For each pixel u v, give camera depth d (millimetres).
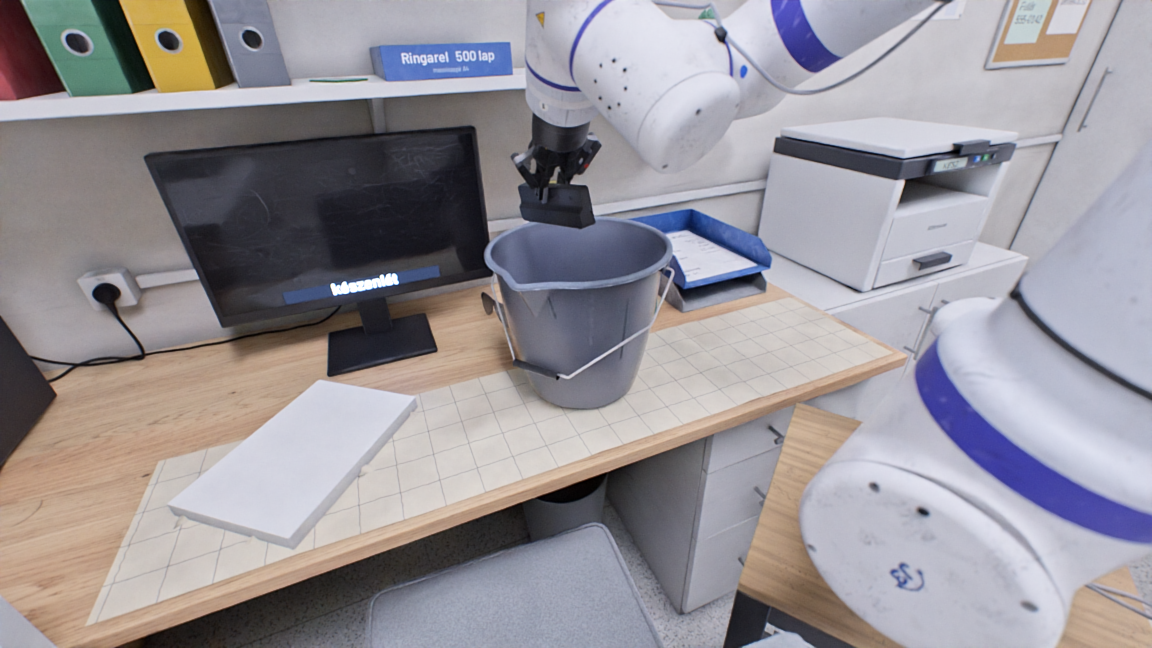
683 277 1108
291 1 906
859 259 1234
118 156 910
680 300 1141
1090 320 243
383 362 991
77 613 565
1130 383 233
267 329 1140
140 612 564
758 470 1040
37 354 1001
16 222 896
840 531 364
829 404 1031
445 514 671
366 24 966
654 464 1191
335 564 628
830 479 358
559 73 507
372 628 820
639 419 827
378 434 778
